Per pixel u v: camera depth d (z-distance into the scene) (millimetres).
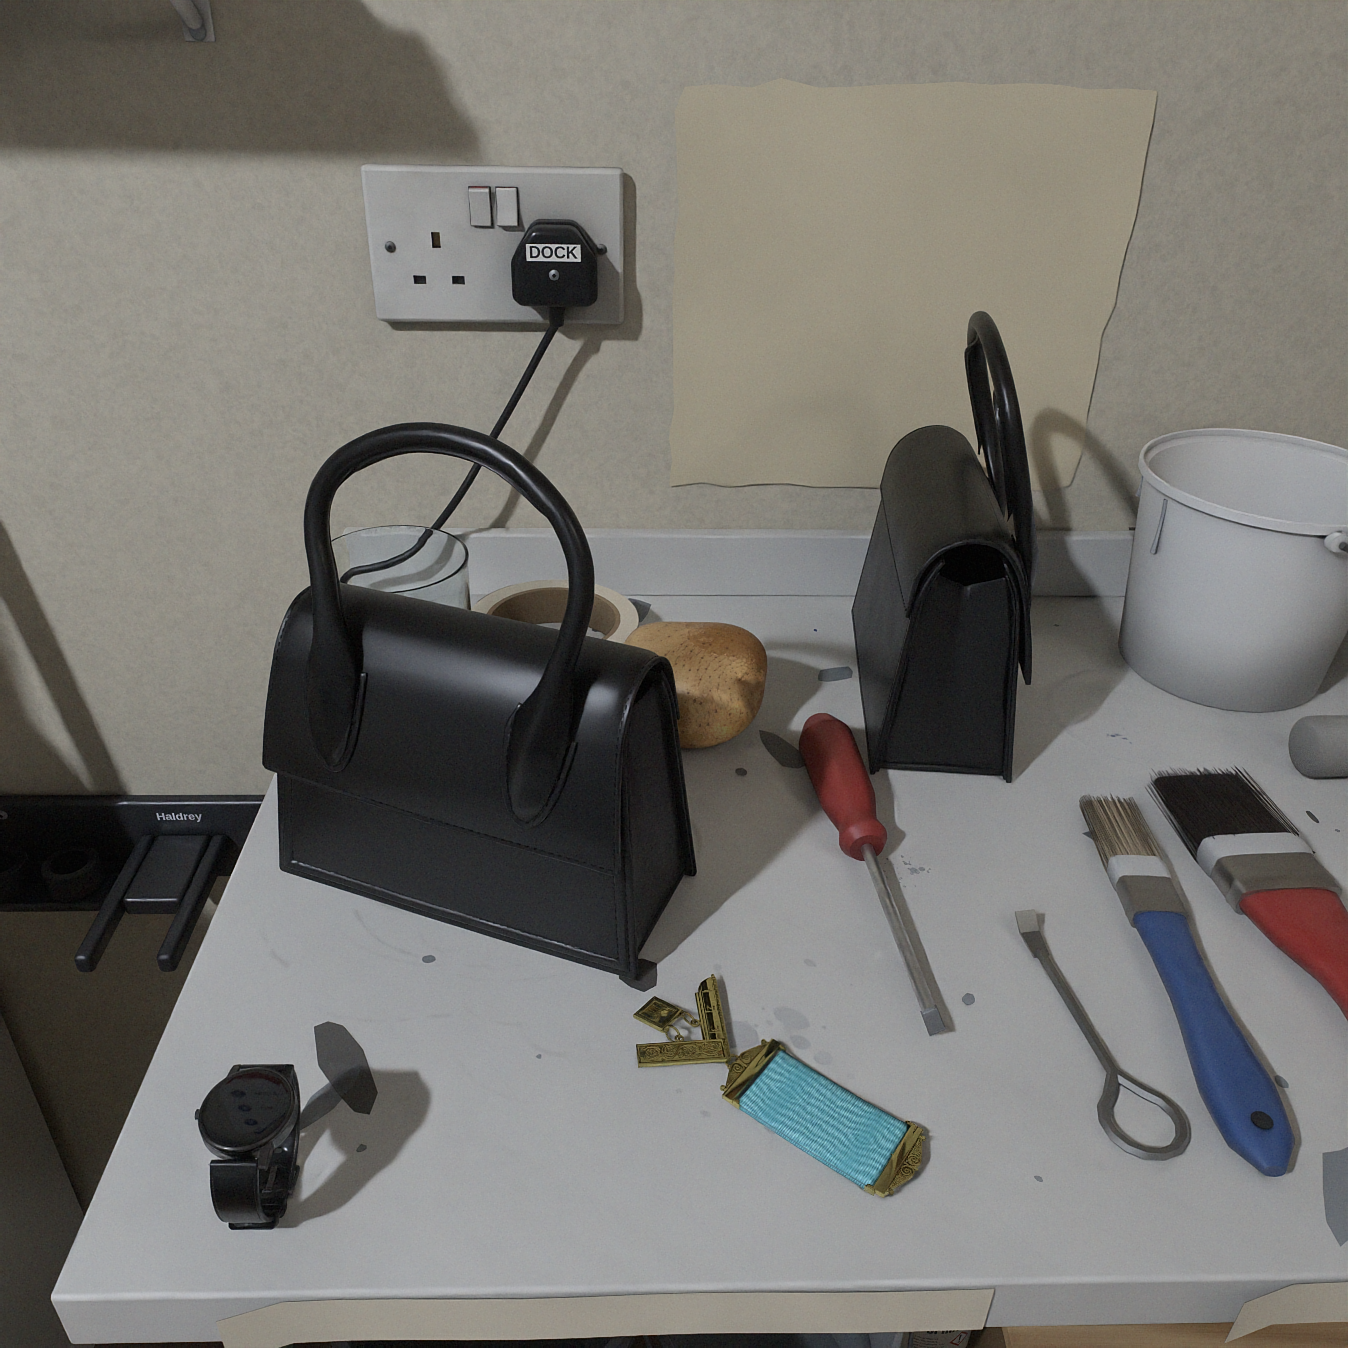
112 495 745
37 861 884
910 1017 472
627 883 465
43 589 779
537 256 641
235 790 872
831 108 636
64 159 640
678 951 501
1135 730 652
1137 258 685
